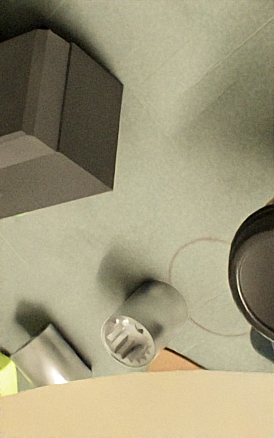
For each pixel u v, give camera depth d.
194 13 0.470
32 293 0.610
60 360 0.591
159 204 0.532
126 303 0.538
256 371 0.550
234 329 0.545
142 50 0.494
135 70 0.501
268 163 0.488
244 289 0.398
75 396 0.070
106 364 0.606
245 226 0.391
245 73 0.472
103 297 0.582
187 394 0.068
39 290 0.606
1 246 0.605
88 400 0.069
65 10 0.506
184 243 0.535
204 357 0.564
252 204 0.503
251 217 0.391
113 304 0.581
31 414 0.068
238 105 0.481
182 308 0.549
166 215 0.533
